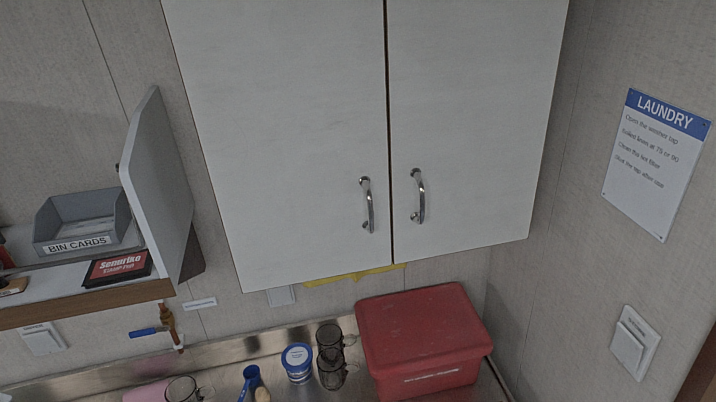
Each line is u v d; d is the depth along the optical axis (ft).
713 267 2.016
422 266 4.309
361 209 2.590
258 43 1.992
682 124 2.038
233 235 2.484
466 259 4.396
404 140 2.418
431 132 2.431
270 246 2.579
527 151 2.645
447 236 2.850
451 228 2.823
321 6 1.972
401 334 3.818
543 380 3.764
